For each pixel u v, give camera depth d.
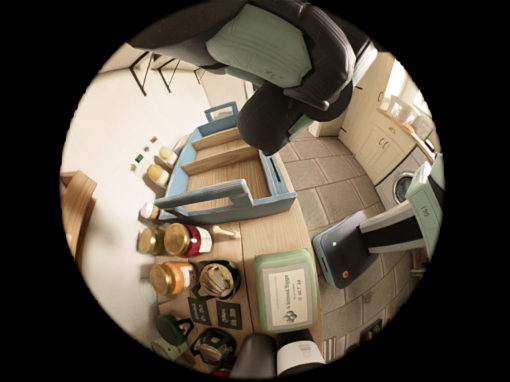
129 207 0.178
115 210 0.129
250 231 0.231
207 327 0.098
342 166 1.157
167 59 0.162
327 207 0.930
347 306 0.329
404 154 0.336
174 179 0.266
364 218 0.555
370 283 0.359
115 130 0.119
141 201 0.228
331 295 0.465
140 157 0.187
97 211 0.074
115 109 0.094
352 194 0.926
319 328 0.068
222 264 0.176
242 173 0.309
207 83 0.751
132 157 0.199
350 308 0.300
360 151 1.009
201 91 0.750
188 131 0.565
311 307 0.077
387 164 0.599
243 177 0.301
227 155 0.302
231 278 0.149
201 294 0.154
